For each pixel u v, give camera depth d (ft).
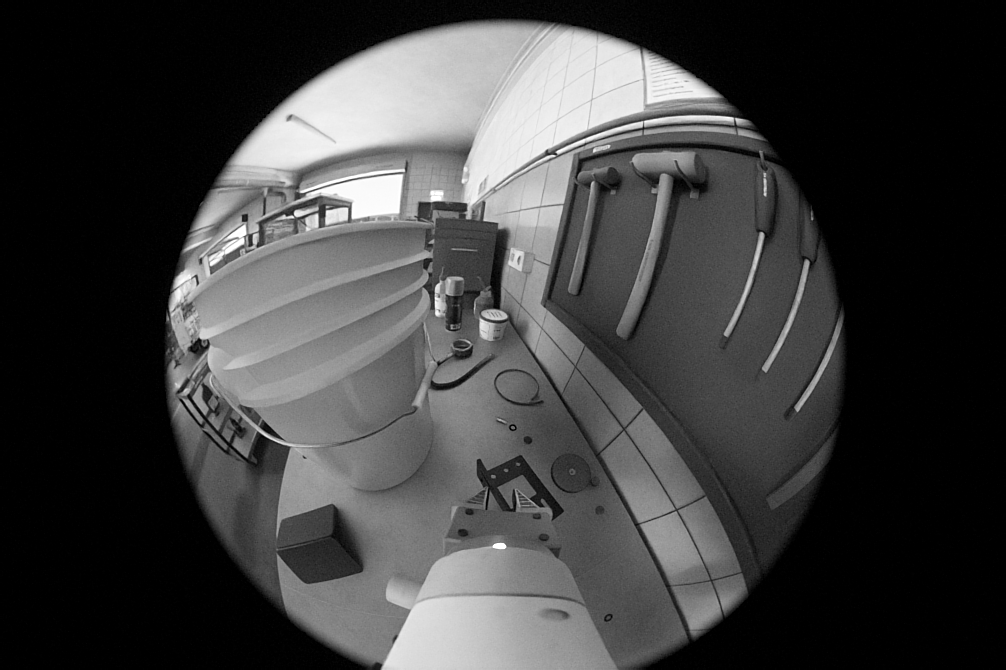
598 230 1.012
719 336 0.448
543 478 1.028
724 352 0.430
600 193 0.887
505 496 0.910
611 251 0.959
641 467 0.857
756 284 0.241
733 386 0.386
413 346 0.630
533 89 0.912
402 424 0.665
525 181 1.916
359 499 0.673
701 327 0.529
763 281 0.205
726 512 0.236
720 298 0.418
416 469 0.916
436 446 1.099
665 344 0.723
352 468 0.528
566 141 0.878
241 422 1.535
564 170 1.188
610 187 0.760
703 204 0.335
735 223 0.234
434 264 2.598
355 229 0.226
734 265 0.315
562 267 1.468
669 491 0.631
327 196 3.777
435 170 9.288
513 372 1.833
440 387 1.498
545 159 1.389
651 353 0.807
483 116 4.038
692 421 0.567
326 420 0.360
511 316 2.822
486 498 0.498
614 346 1.055
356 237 0.249
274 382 0.213
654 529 0.625
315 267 0.205
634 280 0.850
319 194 3.237
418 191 10.047
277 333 0.188
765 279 0.194
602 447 1.205
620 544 0.637
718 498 0.308
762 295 0.225
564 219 1.257
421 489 0.849
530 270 2.104
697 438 0.526
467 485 0.931
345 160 5.500
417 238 0.449
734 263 0.312
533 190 1.776
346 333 0.330
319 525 0.384
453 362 1.811
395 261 0.383
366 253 0.291
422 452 0.933
